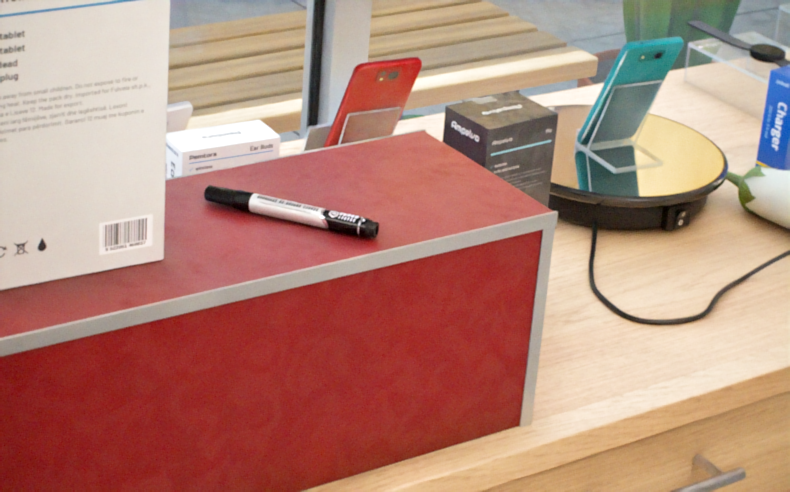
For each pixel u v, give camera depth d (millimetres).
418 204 1468
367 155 1547
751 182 1942
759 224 1947
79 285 1307
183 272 1336
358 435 1451
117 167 1299
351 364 1417
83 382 1283
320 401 1414
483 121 1632
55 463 1298
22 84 1235
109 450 1320
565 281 1797
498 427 1537
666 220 1896
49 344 1253
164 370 1319
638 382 1632
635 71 1896
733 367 1668
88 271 1322
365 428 1452
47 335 1250
